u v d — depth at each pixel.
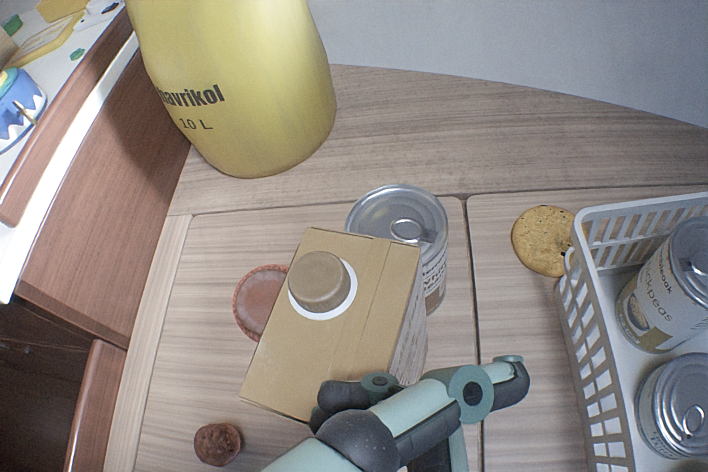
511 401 0.093
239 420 0.345
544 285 0.346
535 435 0.284
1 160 0.359
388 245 0.185
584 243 0.245
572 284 0.280
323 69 0.432
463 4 0.454
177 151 0.528
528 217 0.373
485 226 0.391
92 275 0.369
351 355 0.162
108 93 0.394
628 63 0.399
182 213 0.494
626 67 0.403
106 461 0.346
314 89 0.427
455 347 0.338
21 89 0.349
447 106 0.487
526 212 0.378
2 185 0.273
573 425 0.279
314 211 0.448
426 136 0.469
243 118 0.400
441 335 0.347
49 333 0.399
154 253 0.472
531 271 0.356
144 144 0.458
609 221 0.268
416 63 0.531
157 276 0.452
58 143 0.329
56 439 0.951
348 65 0.576
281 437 0.330
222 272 0.434
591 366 0.249
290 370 0.165
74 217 0.349
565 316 0.312
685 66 0.362
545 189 0.398
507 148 0.434
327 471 0.066
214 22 0.320
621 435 0.194
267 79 0.374
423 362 0.306
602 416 0.229
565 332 0.314
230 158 0.453
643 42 0.374
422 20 0.491
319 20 0.554
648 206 0.249
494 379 0.092
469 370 0.089
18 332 0.434
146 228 0.460
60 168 0.332
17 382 1.082
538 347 0.320
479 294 0.357
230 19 0.319
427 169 0.443
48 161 0.318
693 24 0.329
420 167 0.447
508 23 0.443
